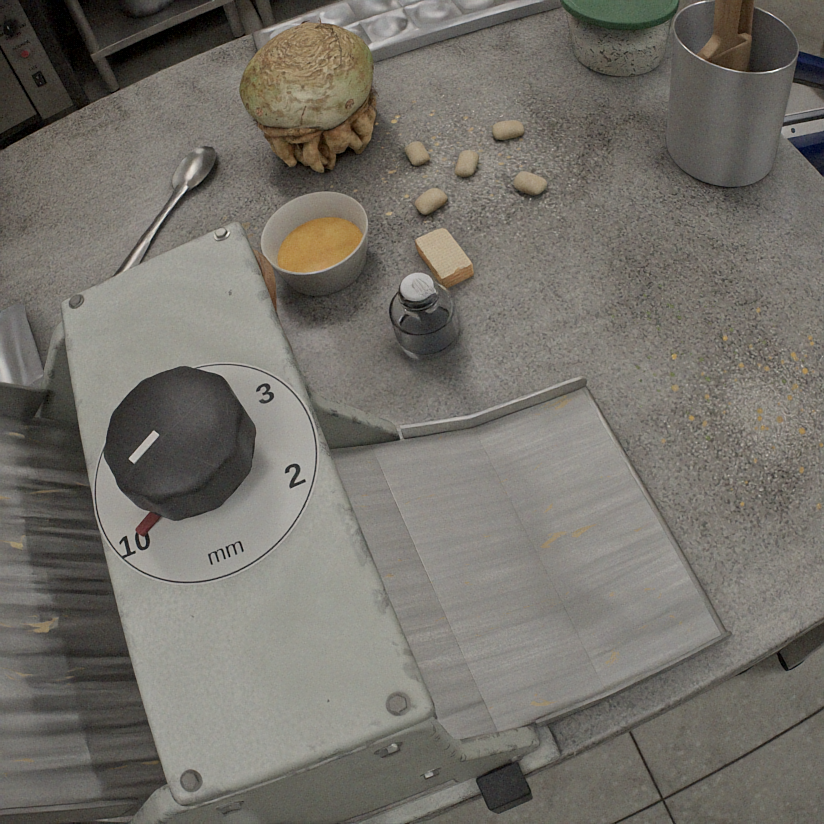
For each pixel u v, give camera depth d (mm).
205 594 278
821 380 579
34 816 251
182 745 252
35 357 686
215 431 271
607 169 712
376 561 491
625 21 701
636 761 1266
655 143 721
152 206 777
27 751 282
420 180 736
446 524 525
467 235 696
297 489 293
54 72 2025
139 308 348
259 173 775
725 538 534
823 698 1255
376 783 339
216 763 248
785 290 623
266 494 294
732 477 554
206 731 254
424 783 402
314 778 274
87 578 358
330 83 668
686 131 657
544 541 535
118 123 860
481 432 580
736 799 1200
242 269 349
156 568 285
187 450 268
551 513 546
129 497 273
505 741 417
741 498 546
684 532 541
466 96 787
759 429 569
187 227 754
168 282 352
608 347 621
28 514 357
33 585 335
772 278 630
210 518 292
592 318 636
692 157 674
